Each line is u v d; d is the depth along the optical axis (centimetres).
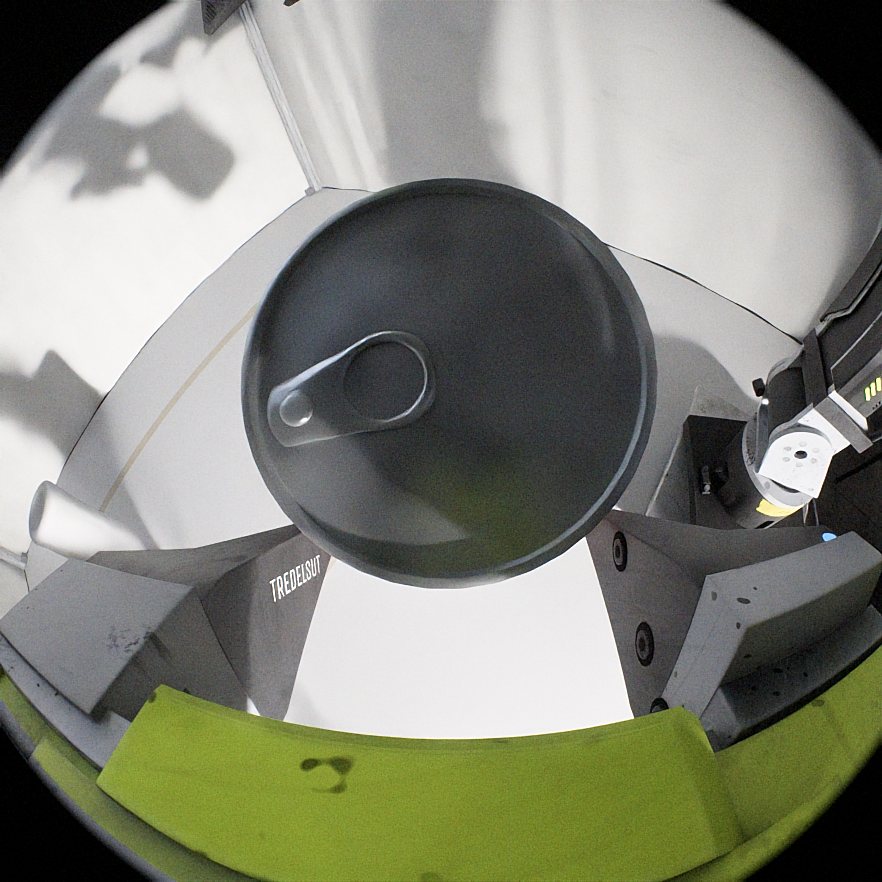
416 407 7.7
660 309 45.4
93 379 55.5
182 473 46.2
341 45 37.9
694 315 44.2
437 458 7.8
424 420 7.9
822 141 14.4
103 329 53.2
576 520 7.5
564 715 27.8
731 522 29.5
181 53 27.5
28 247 28.1
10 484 40.8
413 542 7.9
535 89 35.6
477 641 32.3
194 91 38.0
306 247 7.9
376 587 35.9
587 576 33.2
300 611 7.8
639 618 6.1
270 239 70.2
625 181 41.1
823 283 29.9
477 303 7.7
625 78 26.8
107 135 29.4
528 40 28.2
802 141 17.2
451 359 7.8
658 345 42.9
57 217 31.1
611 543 7.9
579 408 7.5
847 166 13.7
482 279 7.7
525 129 42.6
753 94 17.0
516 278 7.6
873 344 10.2
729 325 42.7
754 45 9.7
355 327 8.0
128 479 48.0
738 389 38.4
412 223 7.9
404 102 47.4
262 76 46.9
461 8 26.0
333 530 8.1
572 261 7.5
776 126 18.5
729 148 26.4
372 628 34.2
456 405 7.8
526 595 33.5
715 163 29.8
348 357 7.9
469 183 7.4
